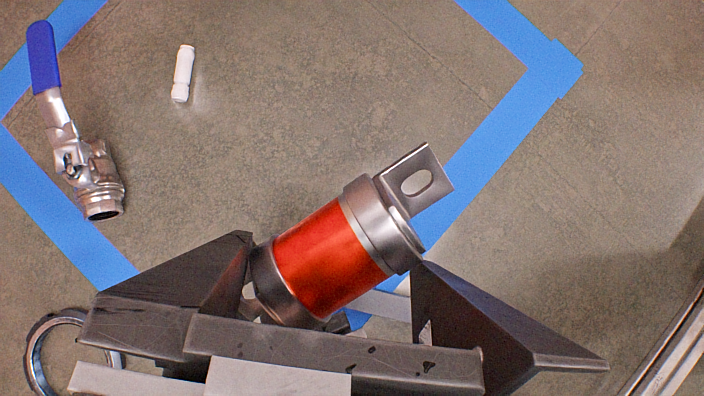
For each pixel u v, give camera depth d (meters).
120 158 0.390
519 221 0.405
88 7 0.396
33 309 0.377
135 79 0.395
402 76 0.407
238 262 0.136
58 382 0.374
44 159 0.386
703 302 0.384
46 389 0.365
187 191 0.391
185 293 0.087
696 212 0.416
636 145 0.416
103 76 0.393
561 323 0.401
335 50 0.406
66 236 0.382
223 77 0.399
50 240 0.382
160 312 0.077
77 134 0.328
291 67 0.403
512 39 0.415
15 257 0.379
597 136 0.414
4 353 0.372
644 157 0.416
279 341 0.074
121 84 0.394
